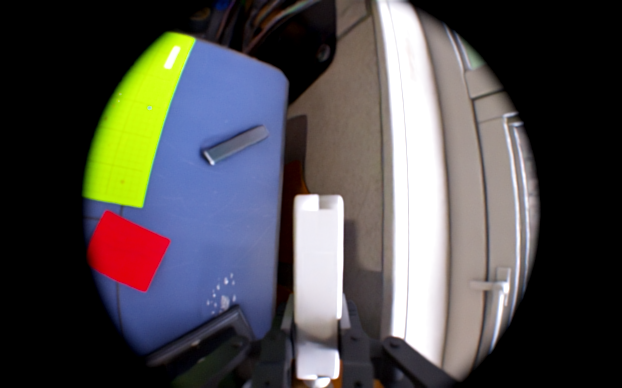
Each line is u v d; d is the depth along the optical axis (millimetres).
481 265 314
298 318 110
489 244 313
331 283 108
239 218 325
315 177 513
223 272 305
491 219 314
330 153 468
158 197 263
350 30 443
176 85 281
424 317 299
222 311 298
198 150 297
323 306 109
